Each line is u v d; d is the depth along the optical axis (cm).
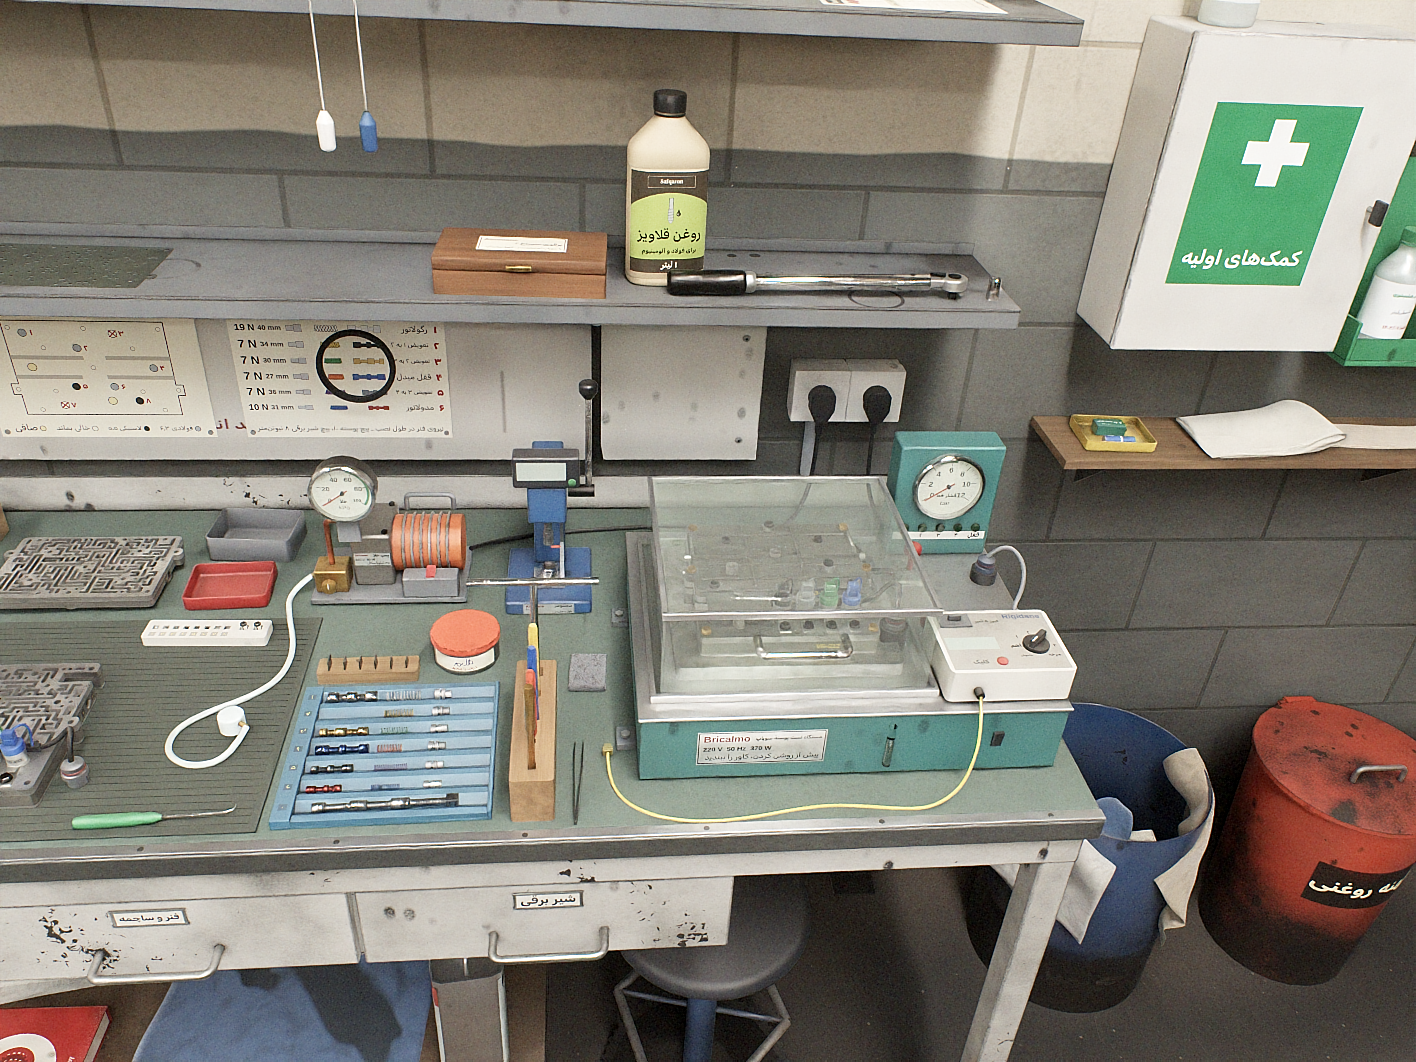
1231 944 216.7
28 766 121.3
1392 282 163.7
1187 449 171.5
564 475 145.3
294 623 149.2
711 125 149.3
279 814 119.8
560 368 162.9
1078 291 167.7
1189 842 184.8
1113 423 172.9
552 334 159.9
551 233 142.5
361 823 120.6
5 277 132.0
